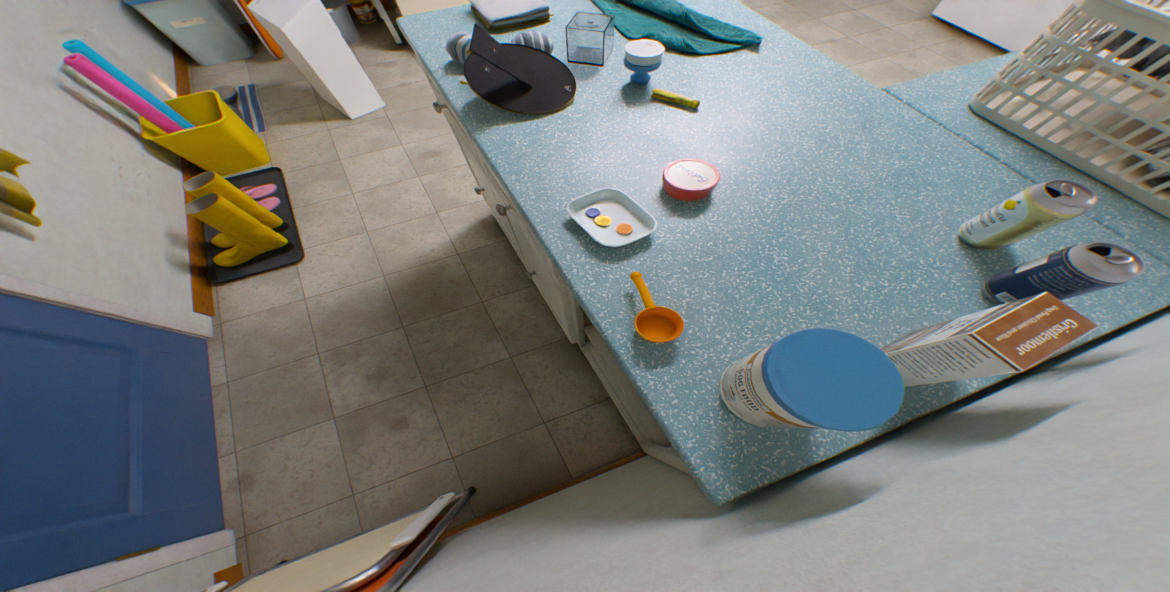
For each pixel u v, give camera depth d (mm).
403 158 1918
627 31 865
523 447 1239
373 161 1911
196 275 1519
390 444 1249
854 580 228
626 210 607
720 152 674
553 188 637
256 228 1471
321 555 917
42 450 857
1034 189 478
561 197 627
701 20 864
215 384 1357
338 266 1600
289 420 1292
